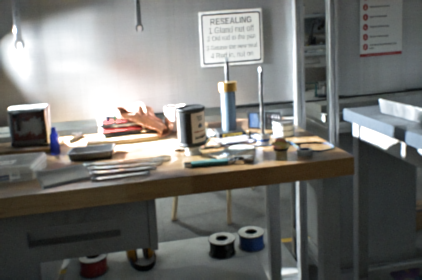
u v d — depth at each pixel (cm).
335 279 137.7
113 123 169.8
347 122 209.8
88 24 190.4
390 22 210.6
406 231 228.1
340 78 210.9
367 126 182.3
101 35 191.8
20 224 121.0
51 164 144.3
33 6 186.1
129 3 191.8
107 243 125.4
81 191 118.2
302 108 205.5
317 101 212.3
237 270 172.5
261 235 244.1
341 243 223.4
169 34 196.1
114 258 248.1
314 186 144.0
